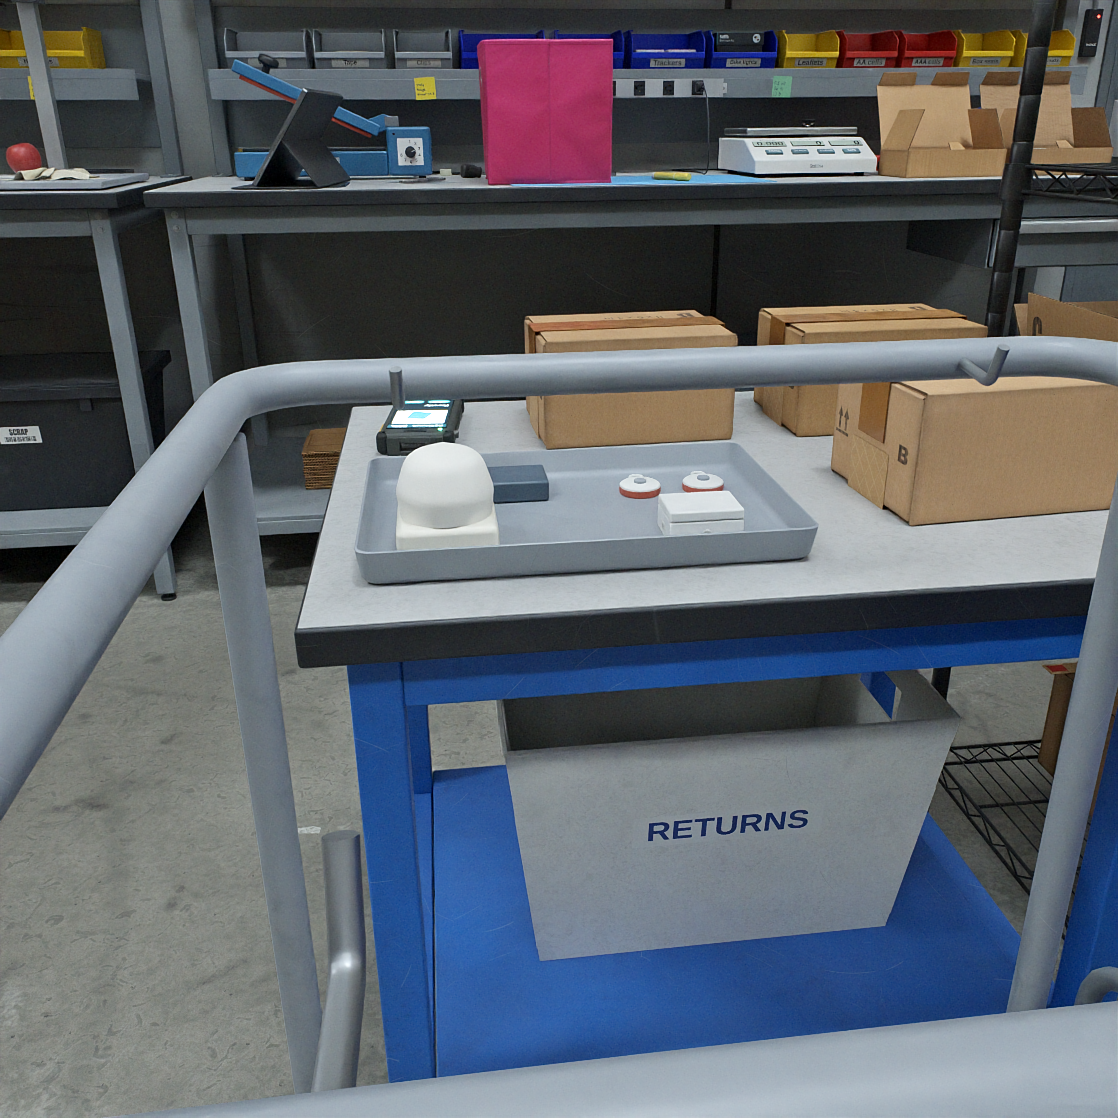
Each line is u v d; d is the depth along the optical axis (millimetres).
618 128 2847
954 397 843
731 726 1366
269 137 2743
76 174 2192
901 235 3068
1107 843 940
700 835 1061
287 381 508
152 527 319
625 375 532
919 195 2315
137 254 2817
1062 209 2370
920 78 2718
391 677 767
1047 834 623
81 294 2838
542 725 1331
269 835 541
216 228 2153
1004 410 856
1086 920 979
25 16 2279
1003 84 2512
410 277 2932
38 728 221
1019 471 882
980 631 822
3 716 213
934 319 1157
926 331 1107
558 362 528
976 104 2947
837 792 1057
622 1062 133
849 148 2466
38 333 2862
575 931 1106
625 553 788
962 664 832
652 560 794
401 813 815
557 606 741
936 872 1249
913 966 1111
